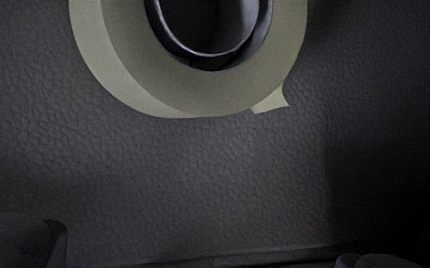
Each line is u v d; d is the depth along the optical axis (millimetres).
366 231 255
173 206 225
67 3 211
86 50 209
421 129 266
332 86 250
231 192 233
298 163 244
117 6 197
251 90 214
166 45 210
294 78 243
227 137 233
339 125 251
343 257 110
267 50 216
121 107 218
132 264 221
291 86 243
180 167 226
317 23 247
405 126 263
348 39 253
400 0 262
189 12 228
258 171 237
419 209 265
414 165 264
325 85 248
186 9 227
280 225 241
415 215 264
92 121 214
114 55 198
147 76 200
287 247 242
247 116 236
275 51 217
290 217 242
